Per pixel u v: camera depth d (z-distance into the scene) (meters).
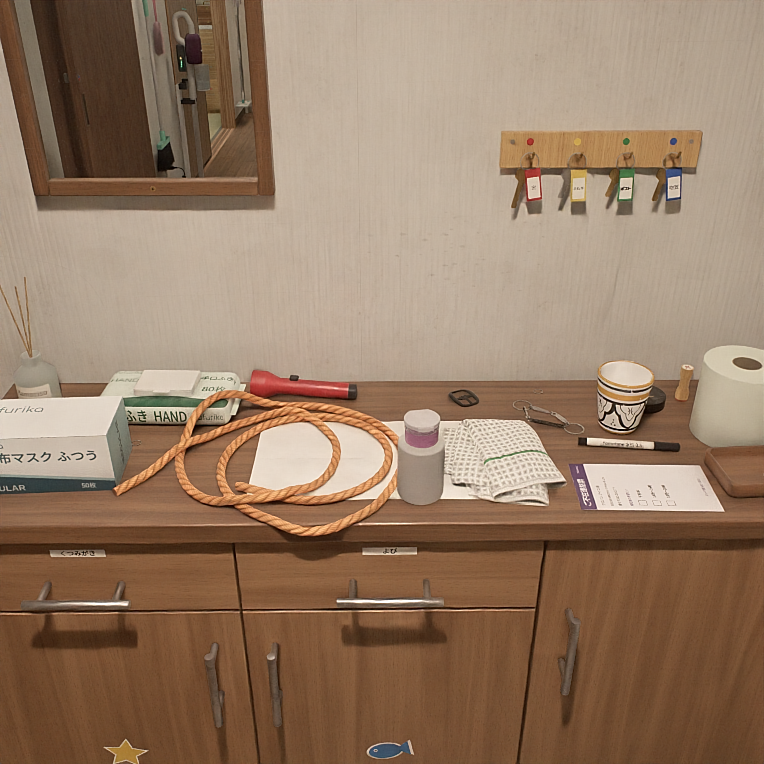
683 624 1.115
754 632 1.124
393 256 1.226
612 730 1.223
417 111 1.122
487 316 1.277
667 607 1.098
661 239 1.217
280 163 1.155
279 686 1.167
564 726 1.217
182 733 1.215
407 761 1.254
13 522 1.008
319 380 1.331
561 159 1.145
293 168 1.159
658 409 1.231
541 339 1.298
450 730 1.219
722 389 1.109
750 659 1.150
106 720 1.199
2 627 1.103
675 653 1.143
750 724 1.220
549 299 1.264
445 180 1.170
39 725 1.203
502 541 1.038
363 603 1.030
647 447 1.142
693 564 1.061
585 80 1.104
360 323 1.281
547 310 1.273
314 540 1.018
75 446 1.029
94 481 1.057
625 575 1.069
